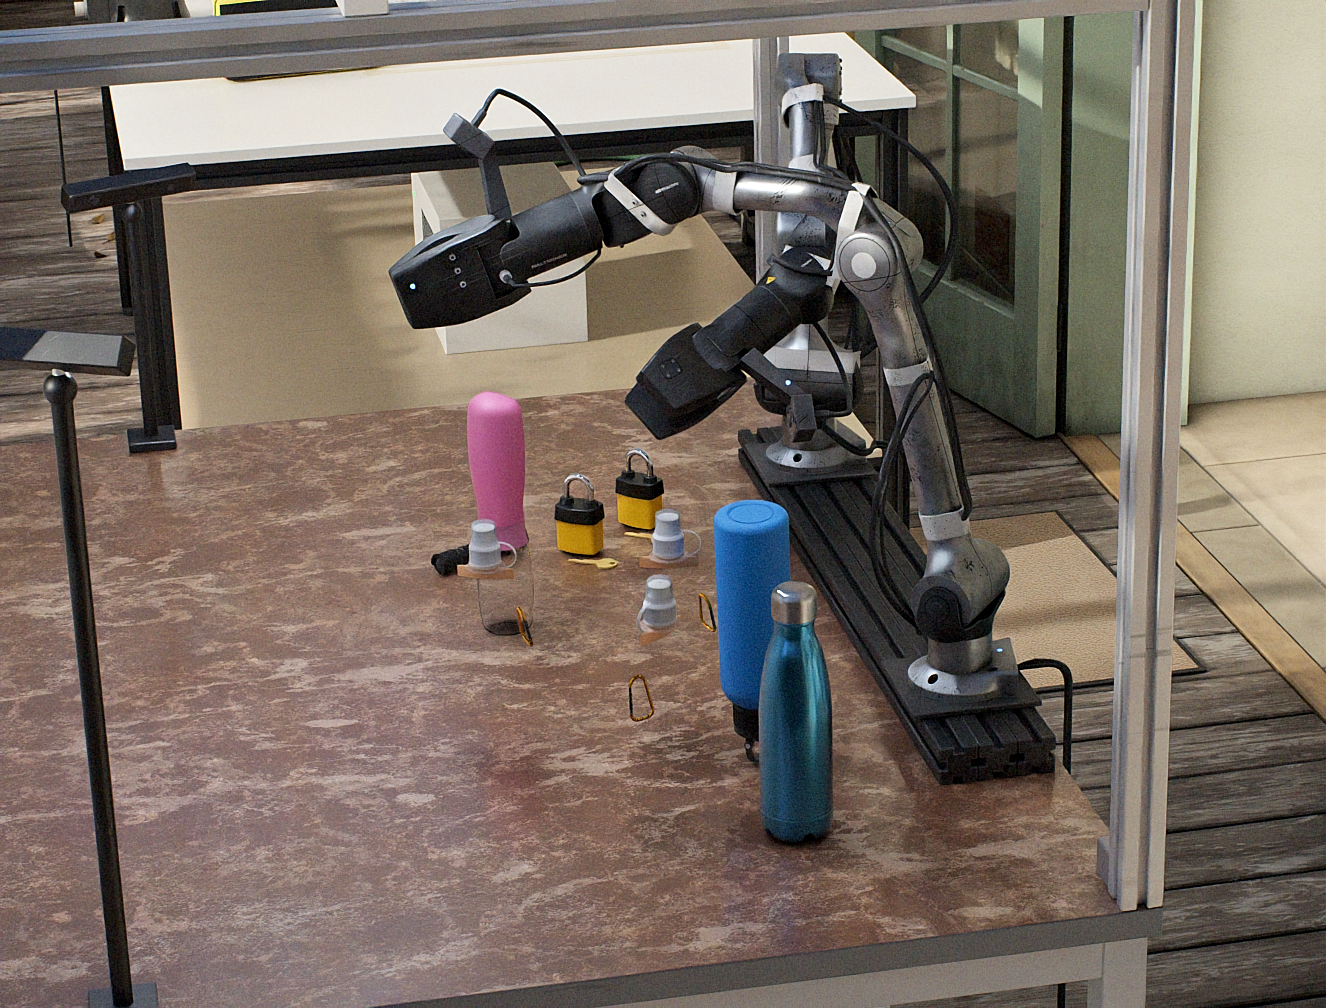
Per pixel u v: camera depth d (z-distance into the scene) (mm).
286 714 3306
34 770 3199
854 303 3817
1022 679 3234
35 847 3046
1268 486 5902
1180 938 4366
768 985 2832
